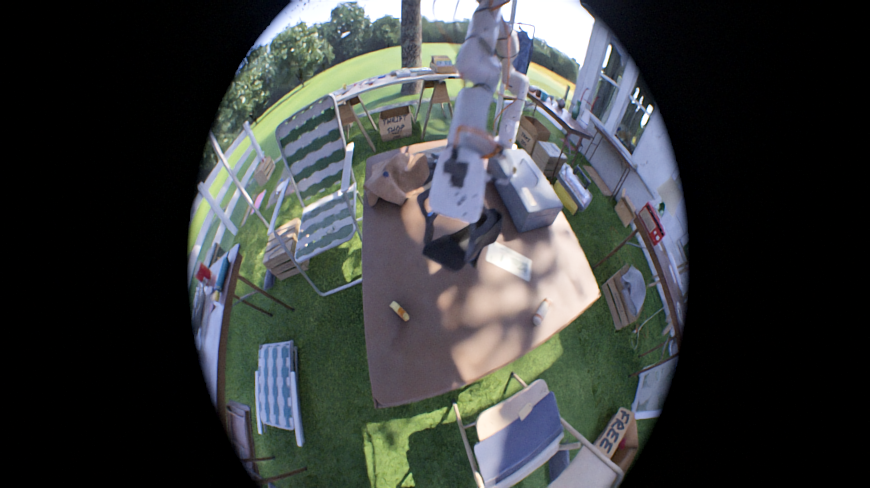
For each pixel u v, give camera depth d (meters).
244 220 1.619
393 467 0.702
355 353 1.006
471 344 0.398
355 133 2.305
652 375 0.560
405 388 0.352
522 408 0.520
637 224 0.675
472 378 0.363
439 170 0.290
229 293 0.405
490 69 0.229
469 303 0.442
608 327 1.020
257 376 0.722
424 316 0.427
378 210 0.576
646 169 1.082
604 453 0.448
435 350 0.392
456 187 0.288
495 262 0.492
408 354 0.386
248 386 0.708
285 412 0.674
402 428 0.823
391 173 0.600
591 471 0.214
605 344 0.958
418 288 0.458
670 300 0.377
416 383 0.358
